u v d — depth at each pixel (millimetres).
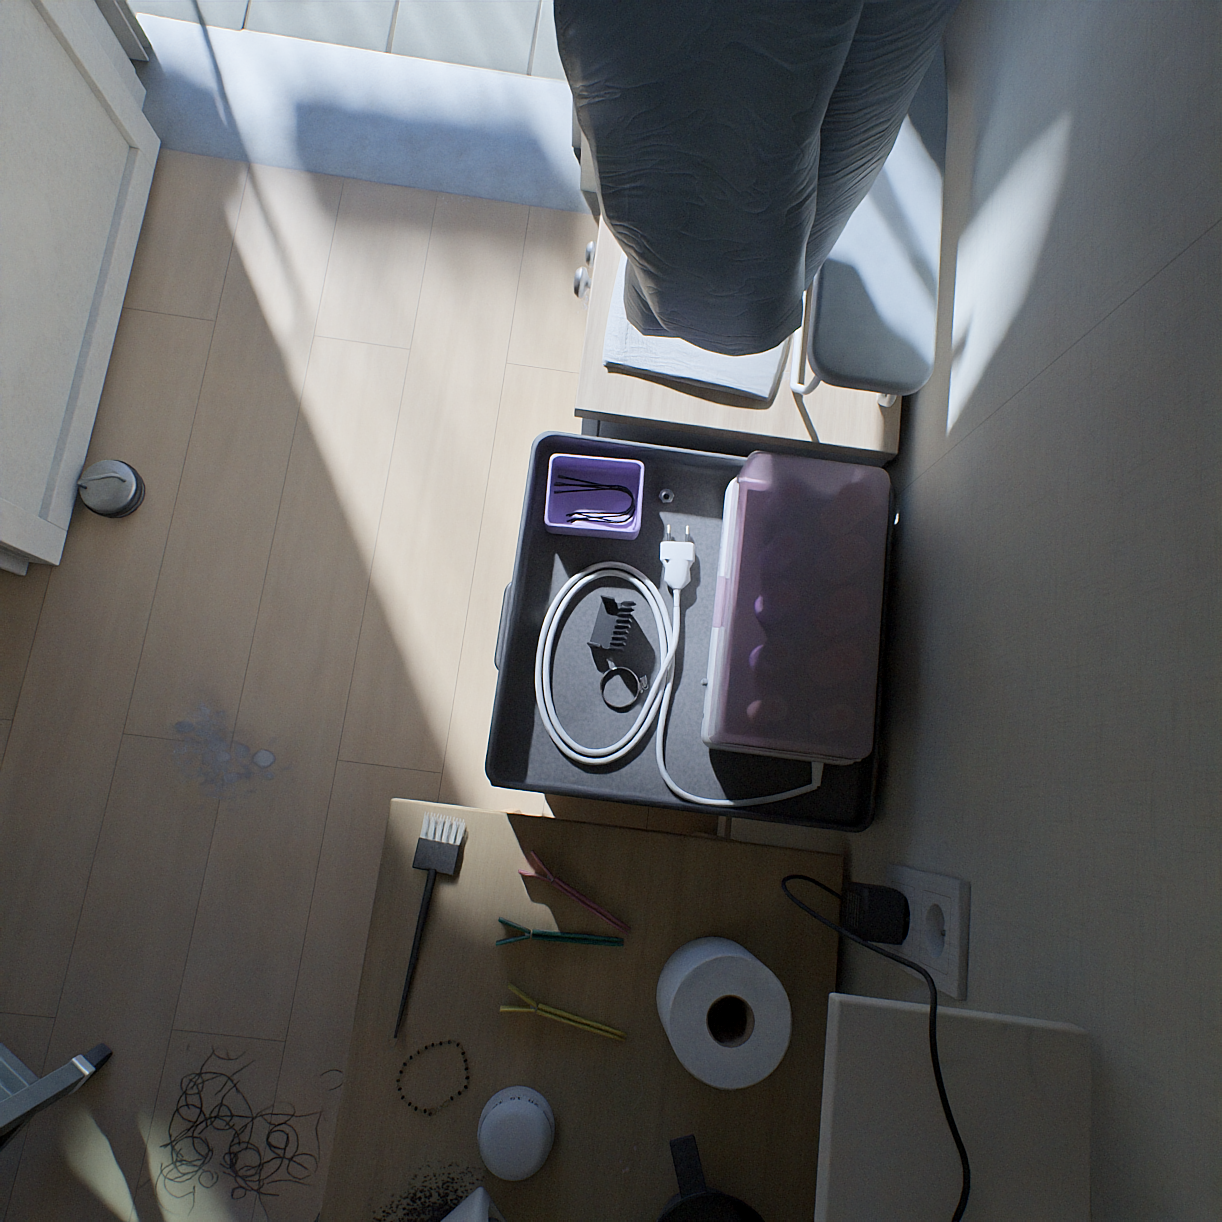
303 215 1871
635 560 929
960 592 767
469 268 1869
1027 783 618
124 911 1603
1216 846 438
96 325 1709
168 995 1581
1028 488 672
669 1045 897
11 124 1448
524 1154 830
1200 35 541
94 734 1656
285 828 1643
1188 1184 431
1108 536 561
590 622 914
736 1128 886
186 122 1889
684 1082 891
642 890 923
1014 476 697
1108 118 631
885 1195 477
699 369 927
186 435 1770
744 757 897
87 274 1691
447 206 1893
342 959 1607
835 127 467
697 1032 809
